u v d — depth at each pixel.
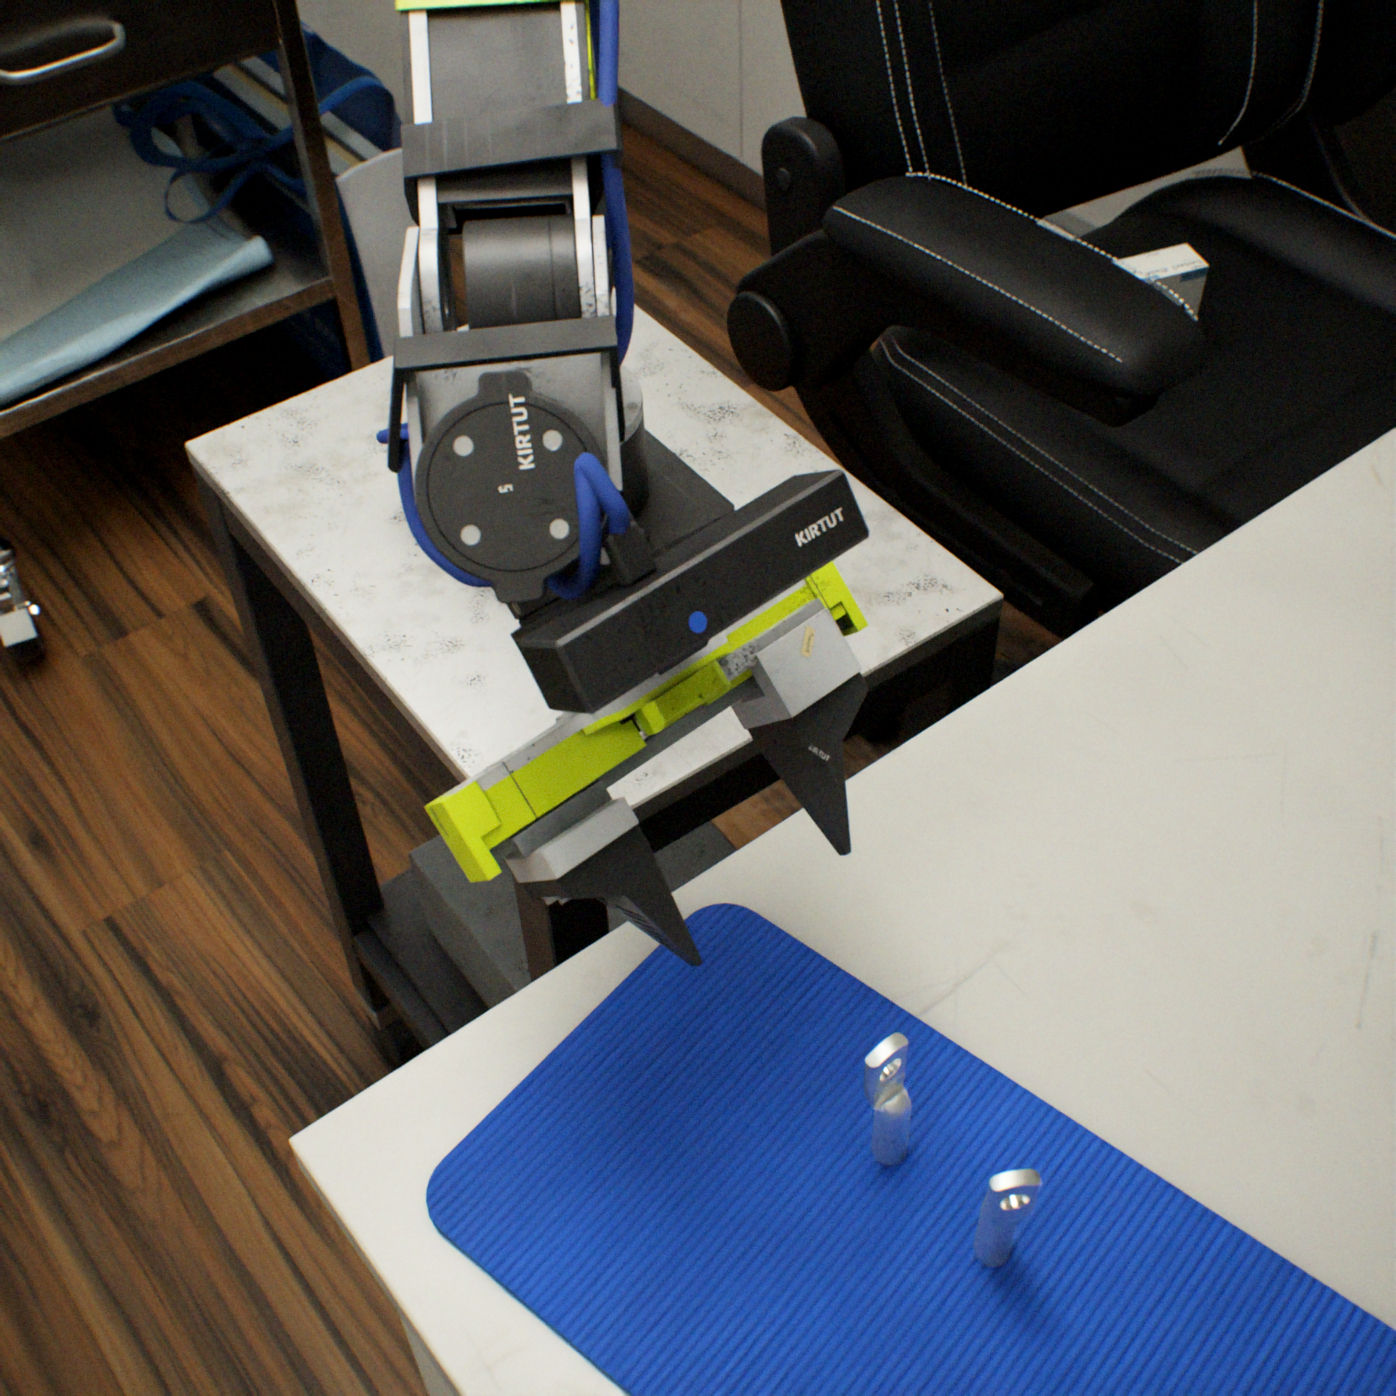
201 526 2.084
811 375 1.251
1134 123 1.400
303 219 2.113
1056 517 1.234
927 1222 0.665
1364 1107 0.698
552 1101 0.707
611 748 0.619
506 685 0.912
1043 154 1.351
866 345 1.215
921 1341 0.633
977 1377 0.624
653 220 2.532
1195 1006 0.733
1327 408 1.306
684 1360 0.631
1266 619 0.893
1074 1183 0.675
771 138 1.224
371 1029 1.585
